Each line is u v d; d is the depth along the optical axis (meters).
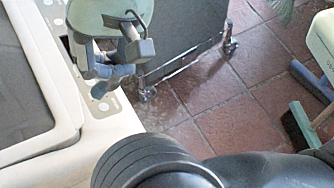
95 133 0.839
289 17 2.162
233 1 2.236
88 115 0.861
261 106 1.903
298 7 2.197
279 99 1.915
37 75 0.871
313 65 2.002
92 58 0.442
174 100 1.936
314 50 0.766
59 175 0.796
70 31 0.436
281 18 2.161
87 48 0.426
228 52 2.045
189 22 1.667
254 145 1.804
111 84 0.506
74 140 0.817
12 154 0.770
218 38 1.908
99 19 0.402
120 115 0.869
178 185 0.193
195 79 1.990
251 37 2.106
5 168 0.761
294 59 2.026
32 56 0.898
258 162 0.233
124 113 0.873
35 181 0.773
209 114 1.891
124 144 0.228
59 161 0.788
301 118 1.715
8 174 0.754
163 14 1.537
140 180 0.193
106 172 0.216
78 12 0.399
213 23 1.783
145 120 1.889
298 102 1.763
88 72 0.454
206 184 0.199
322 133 1.818
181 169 0.198
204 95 1.943
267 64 2.017
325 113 1.597
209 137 1.832
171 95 1.951
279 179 0.221
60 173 0.794
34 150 0.778
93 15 0.399
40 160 0.781
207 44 1.883
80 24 0.404
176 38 1.700
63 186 0.838
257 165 0.231
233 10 2.203
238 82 1.971
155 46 1.663
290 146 1.796
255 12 2.193
